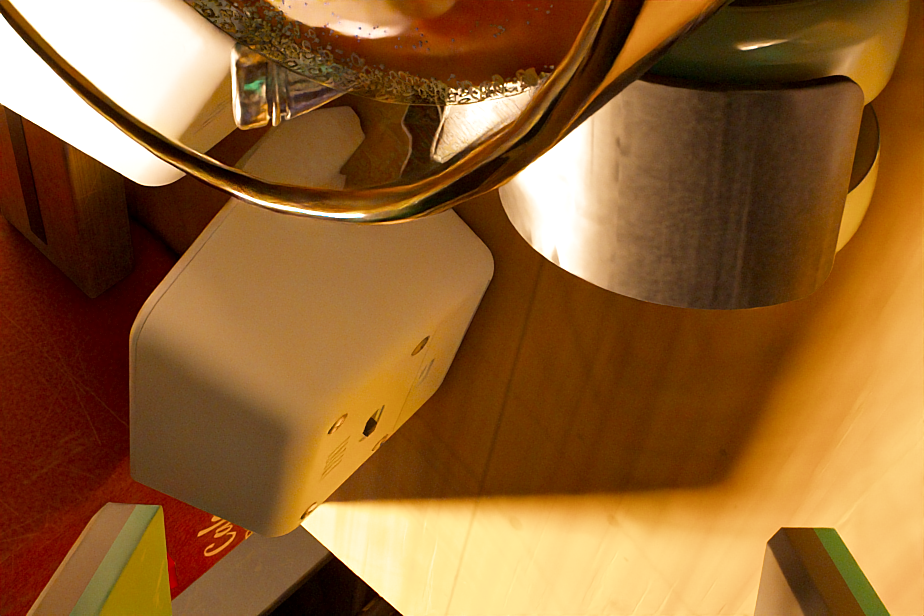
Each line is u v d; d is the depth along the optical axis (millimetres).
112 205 343
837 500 238
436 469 350
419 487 364
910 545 231
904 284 196
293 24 88
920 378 205
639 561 303
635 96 138
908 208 187
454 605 399
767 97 134
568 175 153
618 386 267
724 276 153
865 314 206
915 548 230
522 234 170
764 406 238
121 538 148
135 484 342
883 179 187
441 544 377
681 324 241
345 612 1370
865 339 209
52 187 333
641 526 293
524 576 351
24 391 343
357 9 82
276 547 1157
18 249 373
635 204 149
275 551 1154
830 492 238
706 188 144
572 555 325
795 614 142
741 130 138
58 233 351
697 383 248
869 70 143
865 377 214
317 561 1153
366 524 409
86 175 326
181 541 391
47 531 322
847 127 140
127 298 367
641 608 316
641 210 149
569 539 321
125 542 147
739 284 154
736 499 261
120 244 358
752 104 135
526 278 267
